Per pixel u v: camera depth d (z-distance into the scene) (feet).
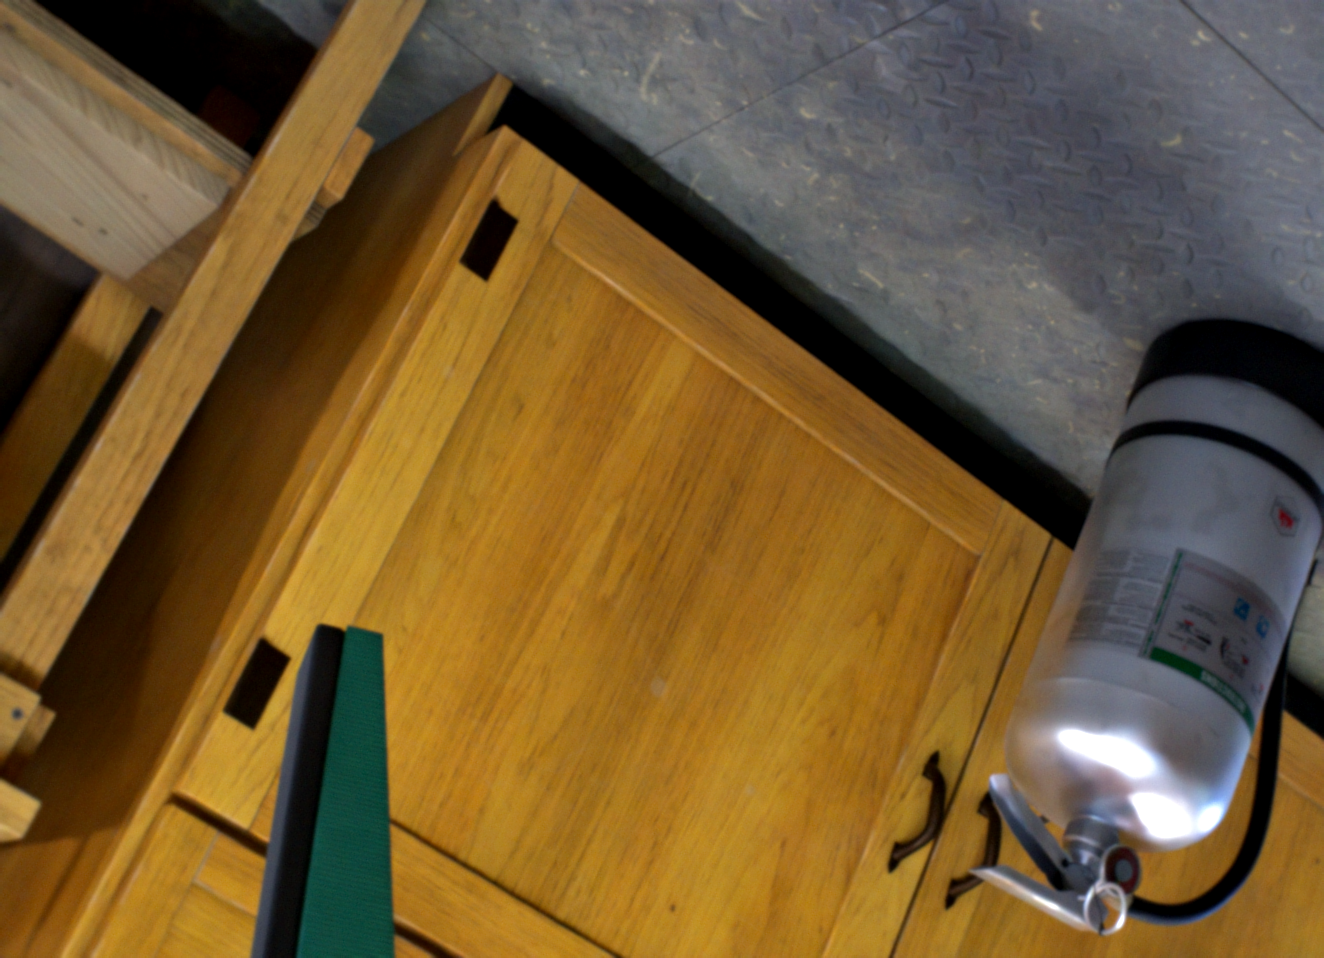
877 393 7.530
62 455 7.133
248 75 7.508
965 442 7.685
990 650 7.132
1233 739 6.232
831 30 6.263
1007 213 6.652
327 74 6.540
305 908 0.518
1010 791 6.093
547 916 6.235
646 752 6.476
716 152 6.924
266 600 6.019
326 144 6.503
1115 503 6.507
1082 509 7.861
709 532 6.702
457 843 6.135
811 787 6.740
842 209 6.931
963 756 7.013
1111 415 7.321
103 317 7.271
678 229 7.233
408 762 6.100
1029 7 5.901
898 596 7.014
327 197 6.523
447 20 6.862
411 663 6.151
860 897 6.738
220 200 6.510
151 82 7.690
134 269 7.009
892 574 7.015
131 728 6.171
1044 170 6.428
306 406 6.576
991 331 7.178
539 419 6.473
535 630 6.359
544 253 6.568
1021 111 6.254
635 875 6.395
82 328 7.229
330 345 6.734
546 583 6.400
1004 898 7.036
